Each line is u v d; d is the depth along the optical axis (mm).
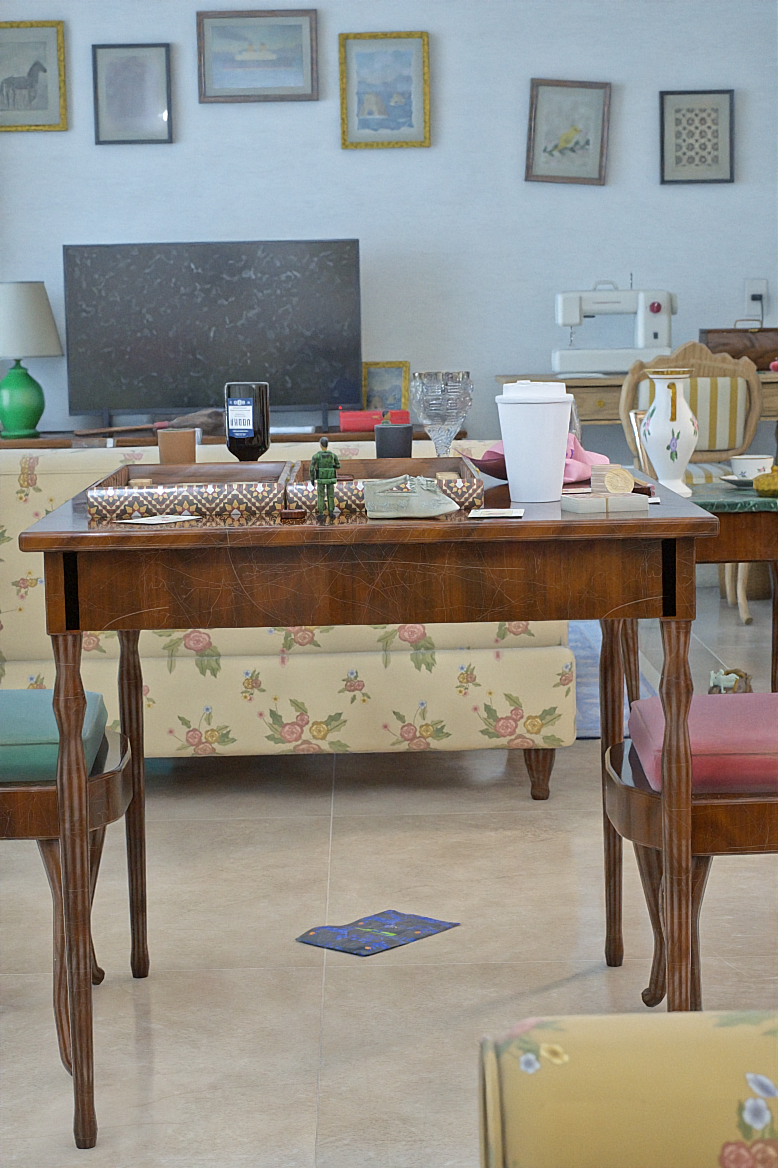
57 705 2712
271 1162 2723
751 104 7834
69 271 7641
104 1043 3177
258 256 7643
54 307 7886
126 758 3153
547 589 2697
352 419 7530
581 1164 1362
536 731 4590
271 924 3769
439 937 3670
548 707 4585
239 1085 2994
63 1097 2963
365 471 3233
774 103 7835
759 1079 1383
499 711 4584
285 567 2691
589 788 4760
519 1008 3293
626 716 5529
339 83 7788
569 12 7793
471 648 4601
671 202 7869
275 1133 2818
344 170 7844
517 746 4599
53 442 7462
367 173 7846
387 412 3392
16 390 7602
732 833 2810
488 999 3339
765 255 7893
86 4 7772
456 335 7912
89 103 7809
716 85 7826
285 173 7843
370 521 2697
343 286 7657
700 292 7905
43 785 2976
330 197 7854
